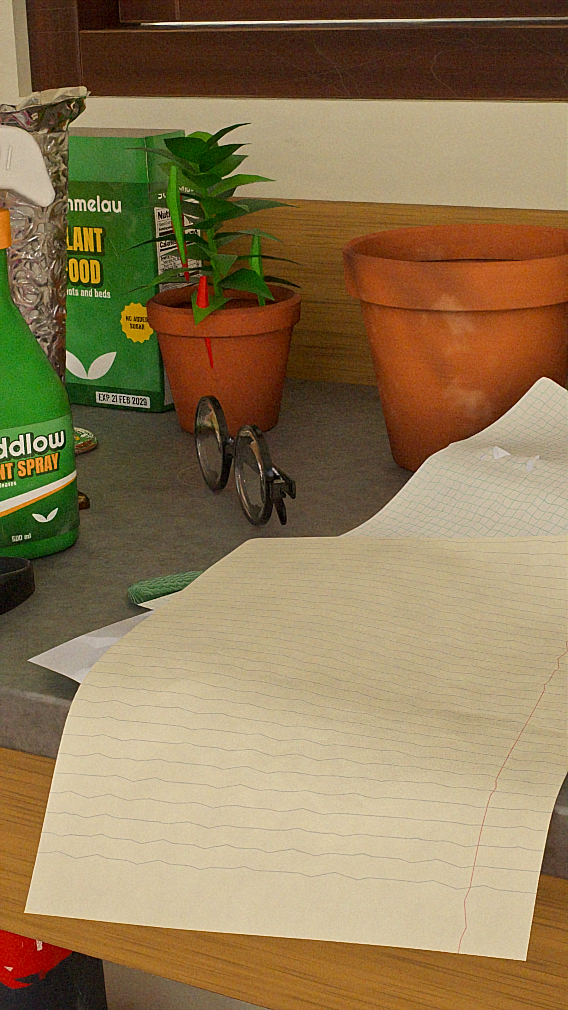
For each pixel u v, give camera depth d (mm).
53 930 824
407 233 1089
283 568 846
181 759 692
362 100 1229
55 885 690
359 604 797
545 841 619
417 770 657
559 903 681
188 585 833
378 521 901
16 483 889
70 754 712
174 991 1554
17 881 827
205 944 779
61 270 1081
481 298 962
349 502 989
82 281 1197
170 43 1304
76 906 682
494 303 964
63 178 1064
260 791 671
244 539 931
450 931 610
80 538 941
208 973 783
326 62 1246
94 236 1182
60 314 1089
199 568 889
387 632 773
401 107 1210
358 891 631
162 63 1313
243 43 1274
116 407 1214
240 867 657
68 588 866
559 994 693
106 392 1214
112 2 1376
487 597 813
